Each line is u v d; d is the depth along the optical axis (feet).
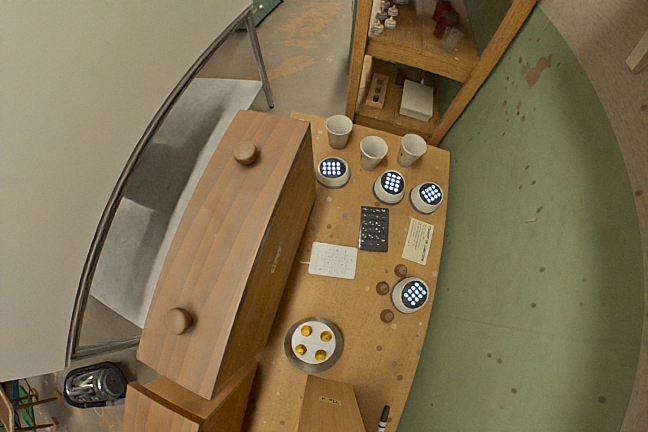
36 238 0.994
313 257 1.955
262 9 5.706
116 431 2.878
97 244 1.656
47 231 1.087
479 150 1.781
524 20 1.012
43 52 0.638
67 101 0.987
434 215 2.124
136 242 3.340
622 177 0.476
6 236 0.740
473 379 1.088
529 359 0.762
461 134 2.222
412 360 1.758
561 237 0.789
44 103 0.814
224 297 0.919
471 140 1.965
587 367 0.458
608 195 0.546
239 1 2.313
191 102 4.190
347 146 2.331
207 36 2.135
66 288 1.302
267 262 1.180
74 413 2.841
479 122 1.835
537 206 0.996
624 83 0.402
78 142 1.204
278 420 1.609
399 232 2.077
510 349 0.910
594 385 0.395
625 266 0.428
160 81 1.810
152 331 0.865
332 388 1.555
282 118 1.174
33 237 0.967
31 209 0.925
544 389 0.605
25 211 0.877
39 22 0.490
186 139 3.904
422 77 3.143
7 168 0.680
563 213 0.799
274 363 1.760
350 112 2.792
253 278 1.016
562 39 0.729
